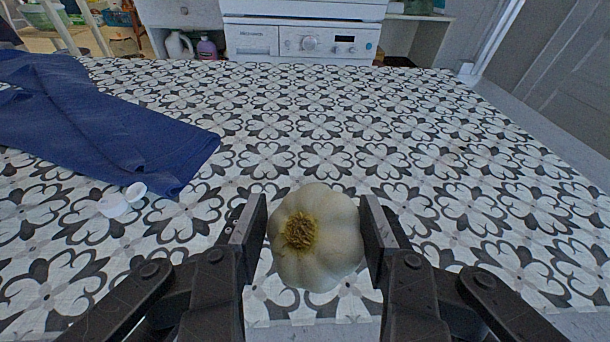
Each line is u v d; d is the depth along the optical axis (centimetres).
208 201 32.8
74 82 52.2
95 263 25.9
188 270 7.7
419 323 5.2
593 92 123.3
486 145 46.3
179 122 43.2
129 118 44.9
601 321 24.4
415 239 30.2
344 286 25.5
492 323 5.8
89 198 32.2
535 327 5.5
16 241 27.3
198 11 110.3
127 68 64.0
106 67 63.8
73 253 26.6
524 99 157.9
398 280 6.7
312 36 86.3
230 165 38.3
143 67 65.1
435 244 29.8
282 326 22.6
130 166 33.2
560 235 31.8
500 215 33.8
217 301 6.2
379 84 65.0
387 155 42.4
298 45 89.5
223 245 8.1
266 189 35.0
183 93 55.4
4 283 24.0
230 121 47.7
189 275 7.5
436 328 5.1
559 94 139.4
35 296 23.3
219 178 36.1
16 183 33.4
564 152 46.1
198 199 33.0
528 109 58.8
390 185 37.0
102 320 5.8
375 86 63.9
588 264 28.9
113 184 33.4
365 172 38.9
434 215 33.1
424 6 128.5
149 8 108.1
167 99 52.9
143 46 297.2
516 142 47.6
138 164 32.9
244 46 88.3
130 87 56.2
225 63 69.4
